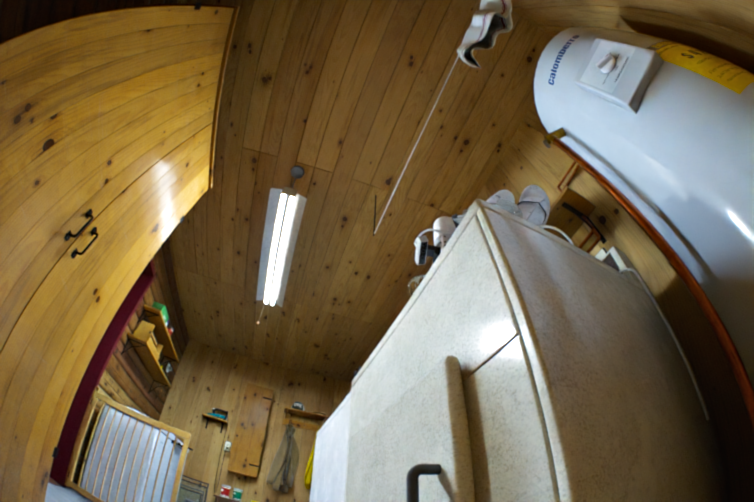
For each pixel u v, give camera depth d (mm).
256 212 2241
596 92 455
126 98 624
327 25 1334
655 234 368
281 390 3703
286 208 2019
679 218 324
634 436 206
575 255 472
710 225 243
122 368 1858
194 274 2744
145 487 1140
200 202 2165
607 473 166
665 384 305
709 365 412
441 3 1218
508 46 1353
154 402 2572
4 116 183
